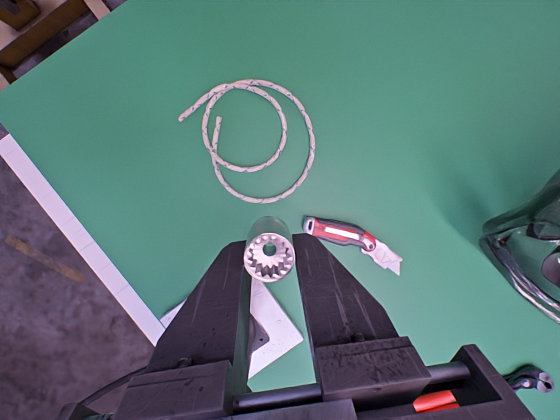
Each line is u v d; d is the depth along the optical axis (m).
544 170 0.319
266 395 0.072
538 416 0.343
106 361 1.122
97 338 1.113
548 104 0.314
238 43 0.292
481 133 0.312
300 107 0.294
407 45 0.301
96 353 1.117
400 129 0.307
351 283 0.101
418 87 0.305
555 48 0.309
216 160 0.291
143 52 0.288
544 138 0.317
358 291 0.097
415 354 0.068
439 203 0.316
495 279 0.327
